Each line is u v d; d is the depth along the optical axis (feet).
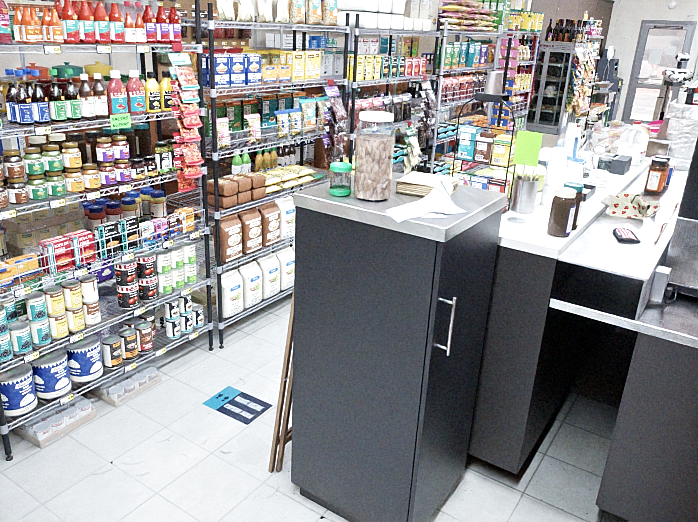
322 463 7.574
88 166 8.466
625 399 7.043
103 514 7.625
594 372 11.381
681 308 7.113
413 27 14.483
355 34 12.618
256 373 10.823
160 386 10.309
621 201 8.823
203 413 9.661
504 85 19.160
